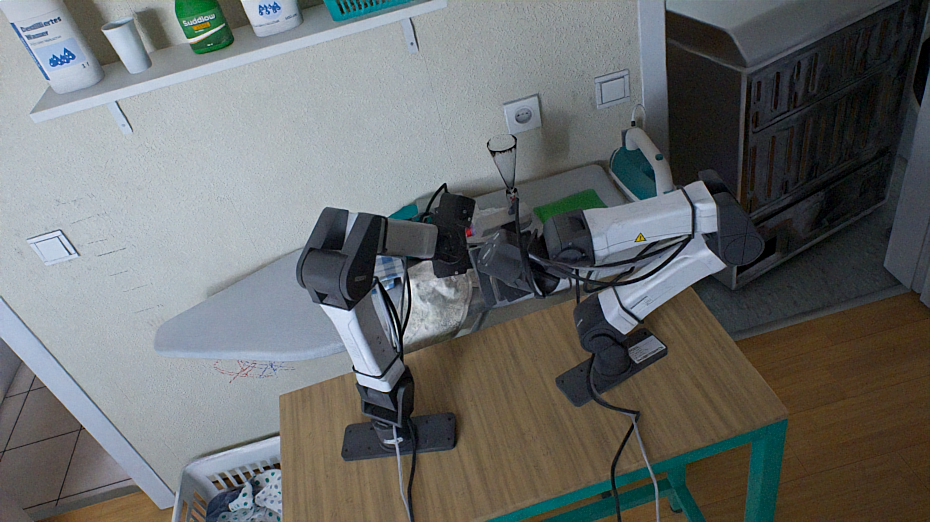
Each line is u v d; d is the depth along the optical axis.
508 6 1.470
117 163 1.529
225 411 2.058
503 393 1.224
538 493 1.063
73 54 1.272
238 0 1.368
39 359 1.809
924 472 1.837
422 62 1.512
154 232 1.650
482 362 1.289
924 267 2.212
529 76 1.576
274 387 2.034
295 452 1.223
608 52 1.575
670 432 1.094
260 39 1.312
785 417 1.083
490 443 1.150
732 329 2.334
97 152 1.506
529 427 1.158
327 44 1.451
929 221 2.118
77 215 1.588
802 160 2.242
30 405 2.800
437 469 1.134
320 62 1.472
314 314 1.503
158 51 1.388
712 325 1.240
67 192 1.550
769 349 2.241
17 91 1.399
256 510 1.974
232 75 1.456
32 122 1.442
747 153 2.089
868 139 2.338
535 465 1.101
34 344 1.777
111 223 1.616
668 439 1.086
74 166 1.516
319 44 1.449
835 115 2.203
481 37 1.501
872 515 1.782
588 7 1.502
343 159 1.621
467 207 1.232
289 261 1.671
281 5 1.284
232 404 2.046
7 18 1.227
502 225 1.103
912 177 2.130
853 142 2.307
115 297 1.743
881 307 2.272
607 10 1.514
